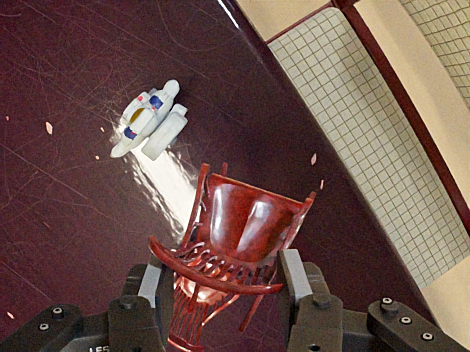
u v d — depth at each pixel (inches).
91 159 15.72
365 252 16.71
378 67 28.20
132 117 11.73
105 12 14.99
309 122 15.99
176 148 15.81
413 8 20.34
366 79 26.24
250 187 8.52
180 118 11.97
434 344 4.44
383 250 16.77
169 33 15.21
